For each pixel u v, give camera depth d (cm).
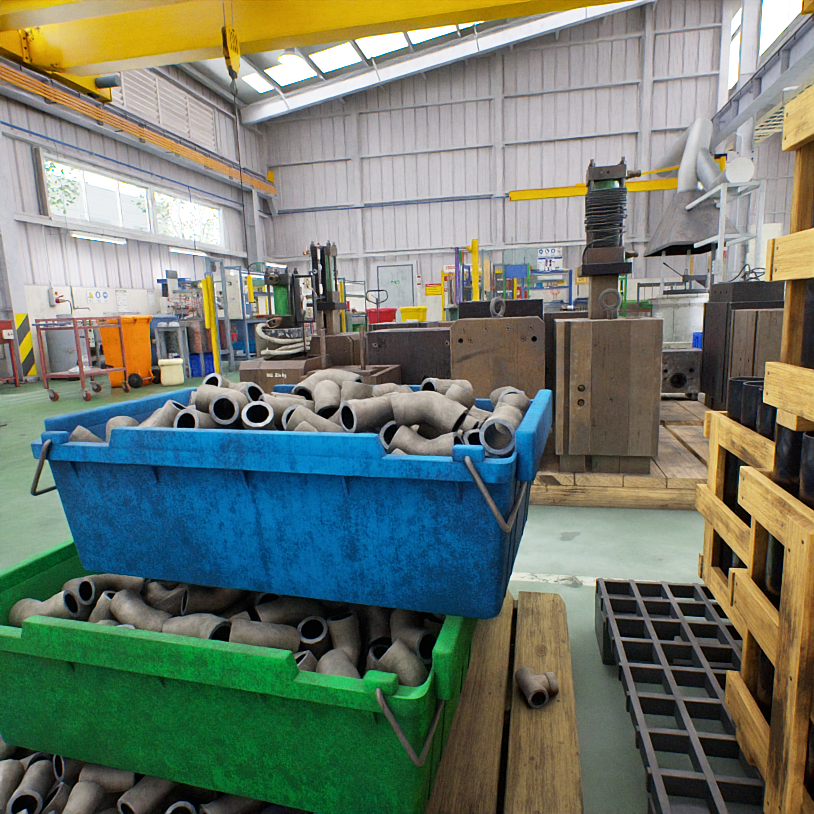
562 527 228.1
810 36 803.5
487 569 59.0
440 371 306.1
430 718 57.5
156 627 73.4
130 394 678.2
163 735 64.8
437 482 57.9
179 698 62.4
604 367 238.0
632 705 104.6
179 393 97.5
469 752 96.0
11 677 69.3
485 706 106.9
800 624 69.1
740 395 129.6
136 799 68.5
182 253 1300.9
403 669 62.5
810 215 82.1
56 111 906.4
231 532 67.2
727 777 88.0
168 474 67.6
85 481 71.7
